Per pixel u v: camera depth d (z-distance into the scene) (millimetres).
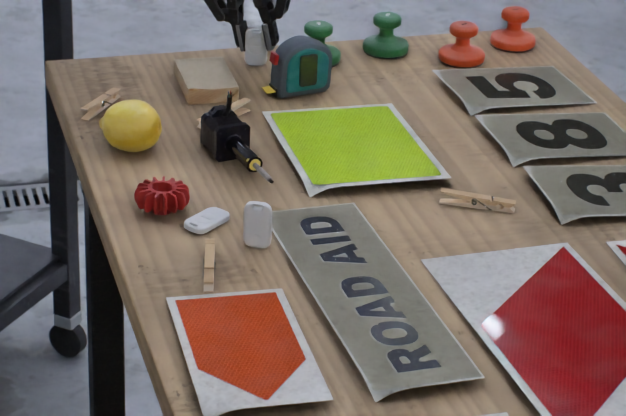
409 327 1557
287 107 2029
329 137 1940
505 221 1780
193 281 1637
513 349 1533
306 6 4782
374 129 1968
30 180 3707
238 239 1719
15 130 3941
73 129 1946
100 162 1869
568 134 1976
